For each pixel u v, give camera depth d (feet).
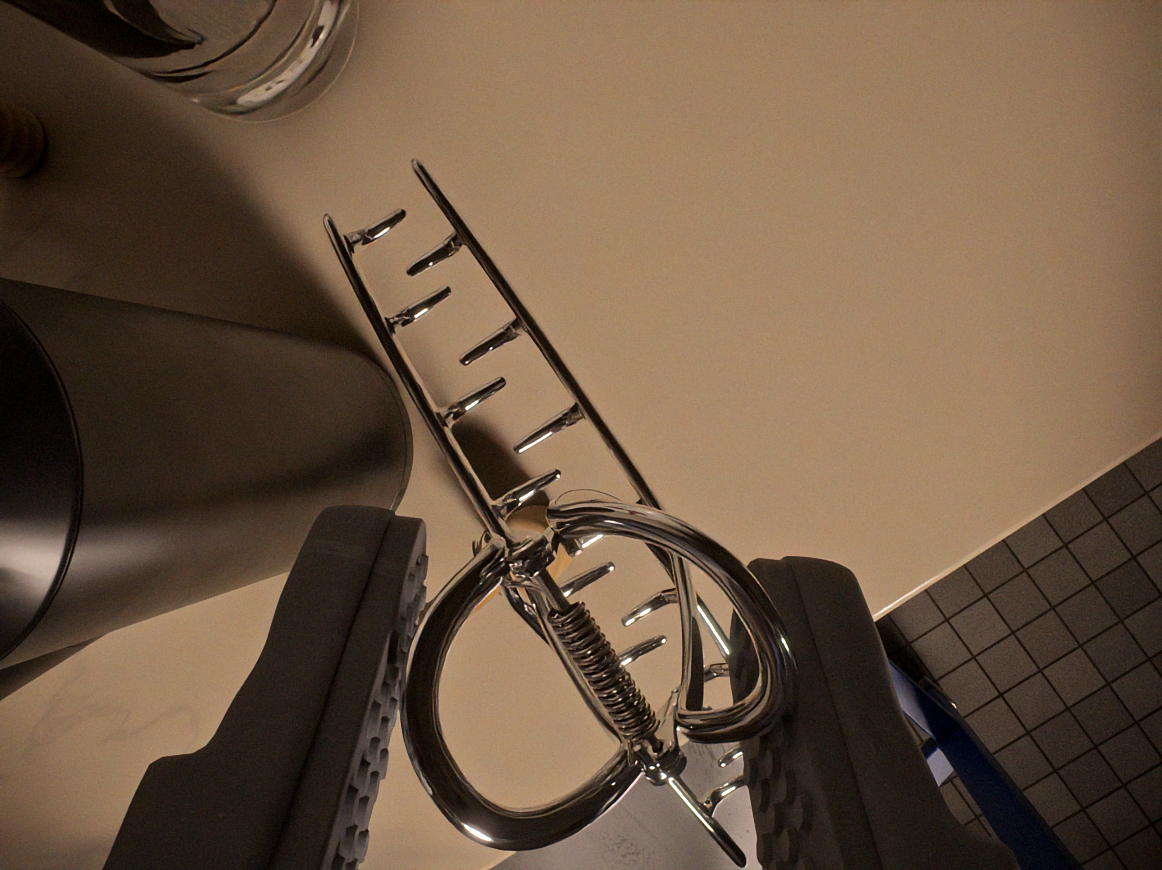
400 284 0.799
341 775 0.217
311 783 0.214
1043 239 0.719
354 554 0.284
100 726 0.854
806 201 0.745
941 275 0.731
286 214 0.814
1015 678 3.408
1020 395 0.724
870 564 0.745
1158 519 3.320
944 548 0.736
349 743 0.225
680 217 0.761
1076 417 0.718
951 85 0.726
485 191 0.786
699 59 0.756
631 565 0.775
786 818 0.255
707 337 0.760
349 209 0.805
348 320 0.808
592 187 0.772
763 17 0.747
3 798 0.872
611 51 0.767
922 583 0.739
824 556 0.750
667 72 0.760
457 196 0.790
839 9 0.738
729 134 0.754
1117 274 0.711
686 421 0.765
